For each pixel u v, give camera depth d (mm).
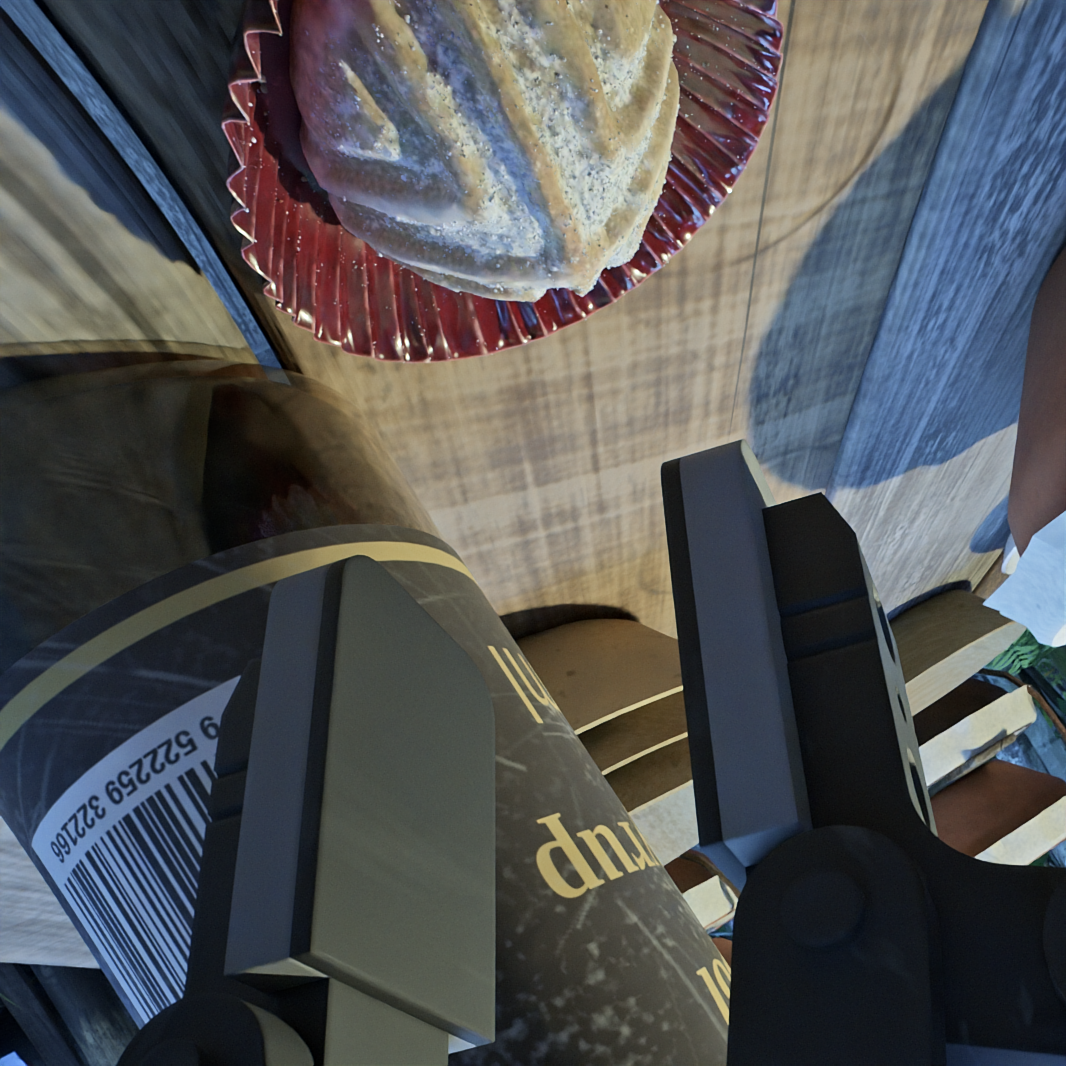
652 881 147
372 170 111
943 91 174
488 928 94
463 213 112
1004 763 768
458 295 142
